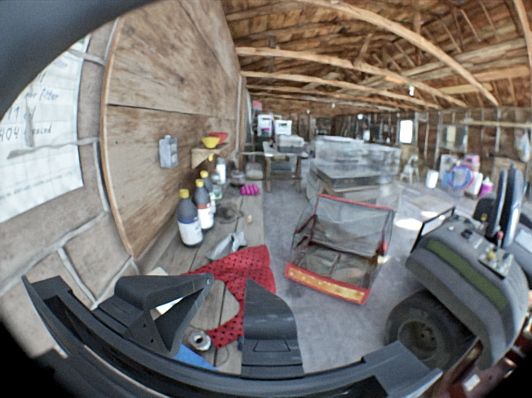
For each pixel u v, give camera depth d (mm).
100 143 269
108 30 221
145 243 355
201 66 885
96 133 253
